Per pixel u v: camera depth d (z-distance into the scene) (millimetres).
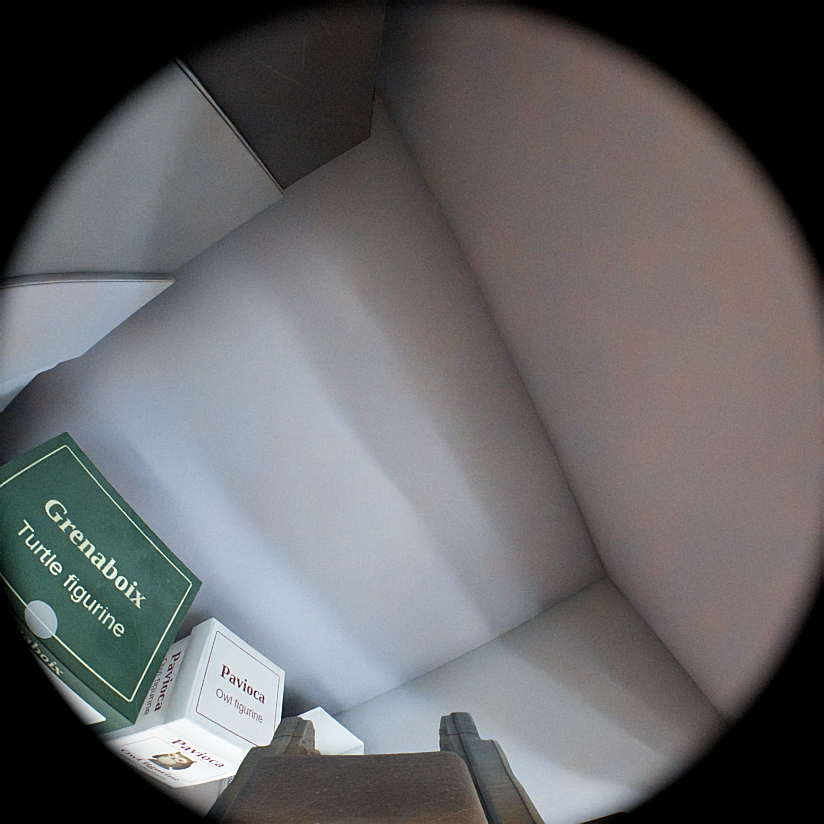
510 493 484
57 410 370
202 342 371
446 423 438
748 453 148
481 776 87
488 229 283
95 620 228
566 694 452
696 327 142
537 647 527
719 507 189
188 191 178
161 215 184
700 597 267
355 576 496
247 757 95
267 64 125
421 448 445
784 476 132
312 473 437
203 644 351
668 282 143
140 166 131
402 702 557
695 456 189
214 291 357
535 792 373
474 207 282
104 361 362
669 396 185
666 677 404
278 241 350
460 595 533
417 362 409
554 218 193
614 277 175
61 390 364
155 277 259
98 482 293
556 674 480
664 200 121
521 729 443
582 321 229
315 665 545
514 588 543
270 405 403
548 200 188
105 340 355
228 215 248
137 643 248
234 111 144
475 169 242
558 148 156
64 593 217
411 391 419
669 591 328
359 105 207
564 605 560
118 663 225
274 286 363
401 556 495
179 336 366
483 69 165
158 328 360
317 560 479
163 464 408
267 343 381
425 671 581
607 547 470
